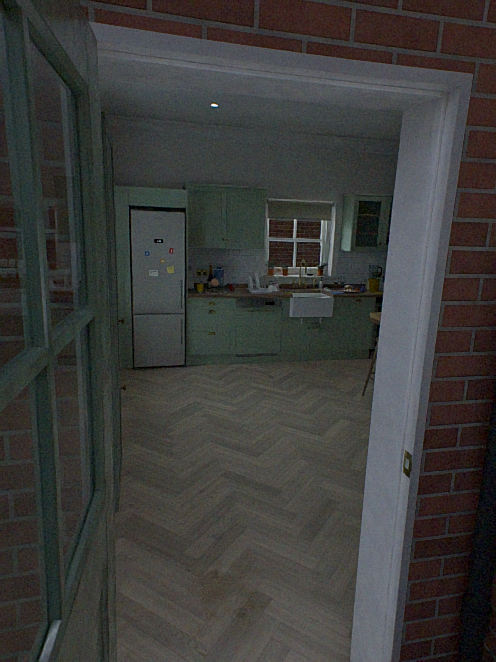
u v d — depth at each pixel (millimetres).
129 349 5318
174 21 948
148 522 2615
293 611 2051
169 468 3196
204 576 2231
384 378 1487
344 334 5964
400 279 1386
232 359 5709
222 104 4551
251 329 5637
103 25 920
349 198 6000
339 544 2490
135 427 3825
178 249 5146
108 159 2283
